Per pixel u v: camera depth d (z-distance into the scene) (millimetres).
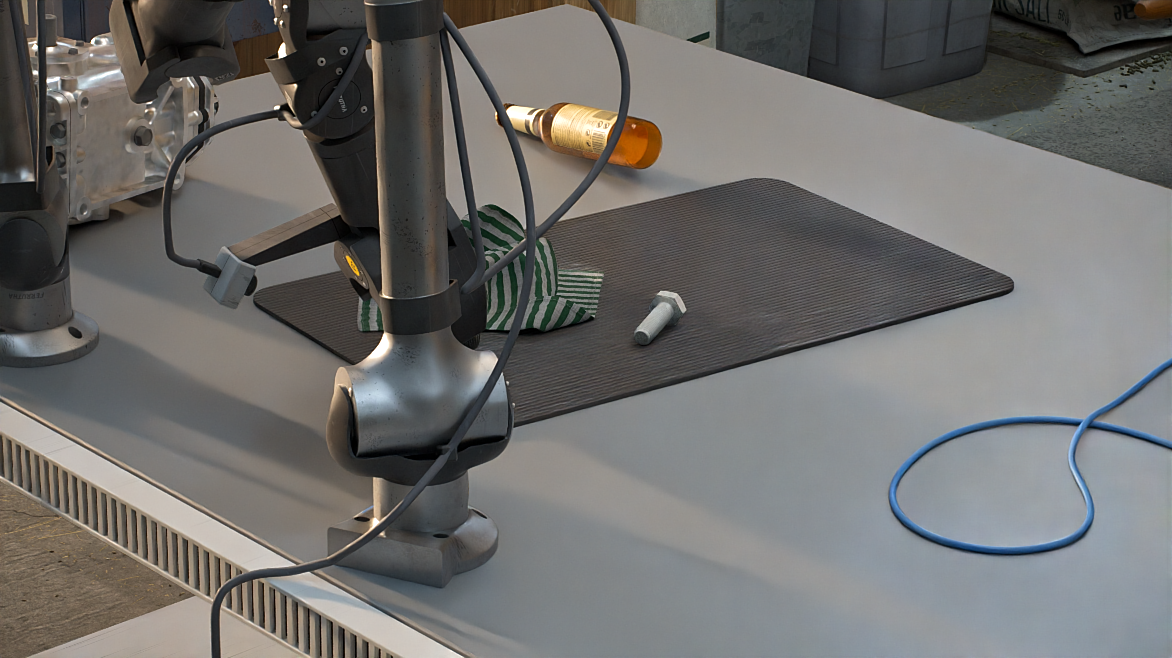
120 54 2418
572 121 2766
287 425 2206
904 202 2709
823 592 1963
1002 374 2325
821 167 2799
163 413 2222
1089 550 2031
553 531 2043
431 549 1951
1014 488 2124
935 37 5731
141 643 3077
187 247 2562
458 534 1984
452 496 1982
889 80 5689
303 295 2448
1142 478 2145
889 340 2388
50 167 2279
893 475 2141
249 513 2061
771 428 2217
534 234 1931
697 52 3155
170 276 2495
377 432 1942
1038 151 2857
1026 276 2533
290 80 2105
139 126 2613
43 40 2118
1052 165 2818
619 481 2123
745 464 2155
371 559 1974
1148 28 6038
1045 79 5841
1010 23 6162
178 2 2286
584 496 2098
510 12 4060
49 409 2226
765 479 2131
